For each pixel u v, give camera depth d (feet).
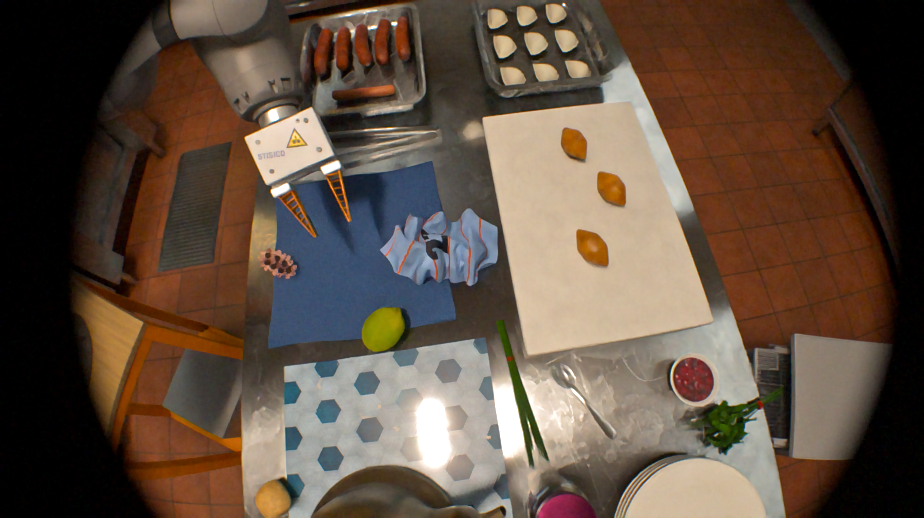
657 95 6.083
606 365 1.752
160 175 5.733
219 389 3.687
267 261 1.913
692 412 1.661
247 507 1.534
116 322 2.136
